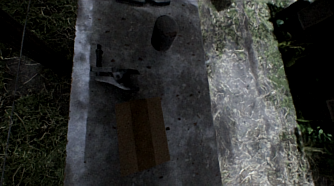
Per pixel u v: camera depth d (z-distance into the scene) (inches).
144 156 12.75
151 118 13.76
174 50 21.07
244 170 33.52
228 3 45.62
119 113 12.94
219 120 34.02
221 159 32.00
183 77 20.57
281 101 44.02
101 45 15.96
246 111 37.93
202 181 18.08
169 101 18.95
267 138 38.43
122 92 17.04
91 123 15.17
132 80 17.81
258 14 50.07
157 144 13.41
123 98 16.93
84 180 13.88
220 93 36.16
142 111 13.59
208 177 18.49
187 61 21.46
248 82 40.70
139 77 18.22
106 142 15.27
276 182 36.12
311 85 46.66
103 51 17.34
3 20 12.91
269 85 43.70
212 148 19.65
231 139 34.19
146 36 19.93
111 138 15.53
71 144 14.15
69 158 13.85
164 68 19.80
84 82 15.82
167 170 16.86
